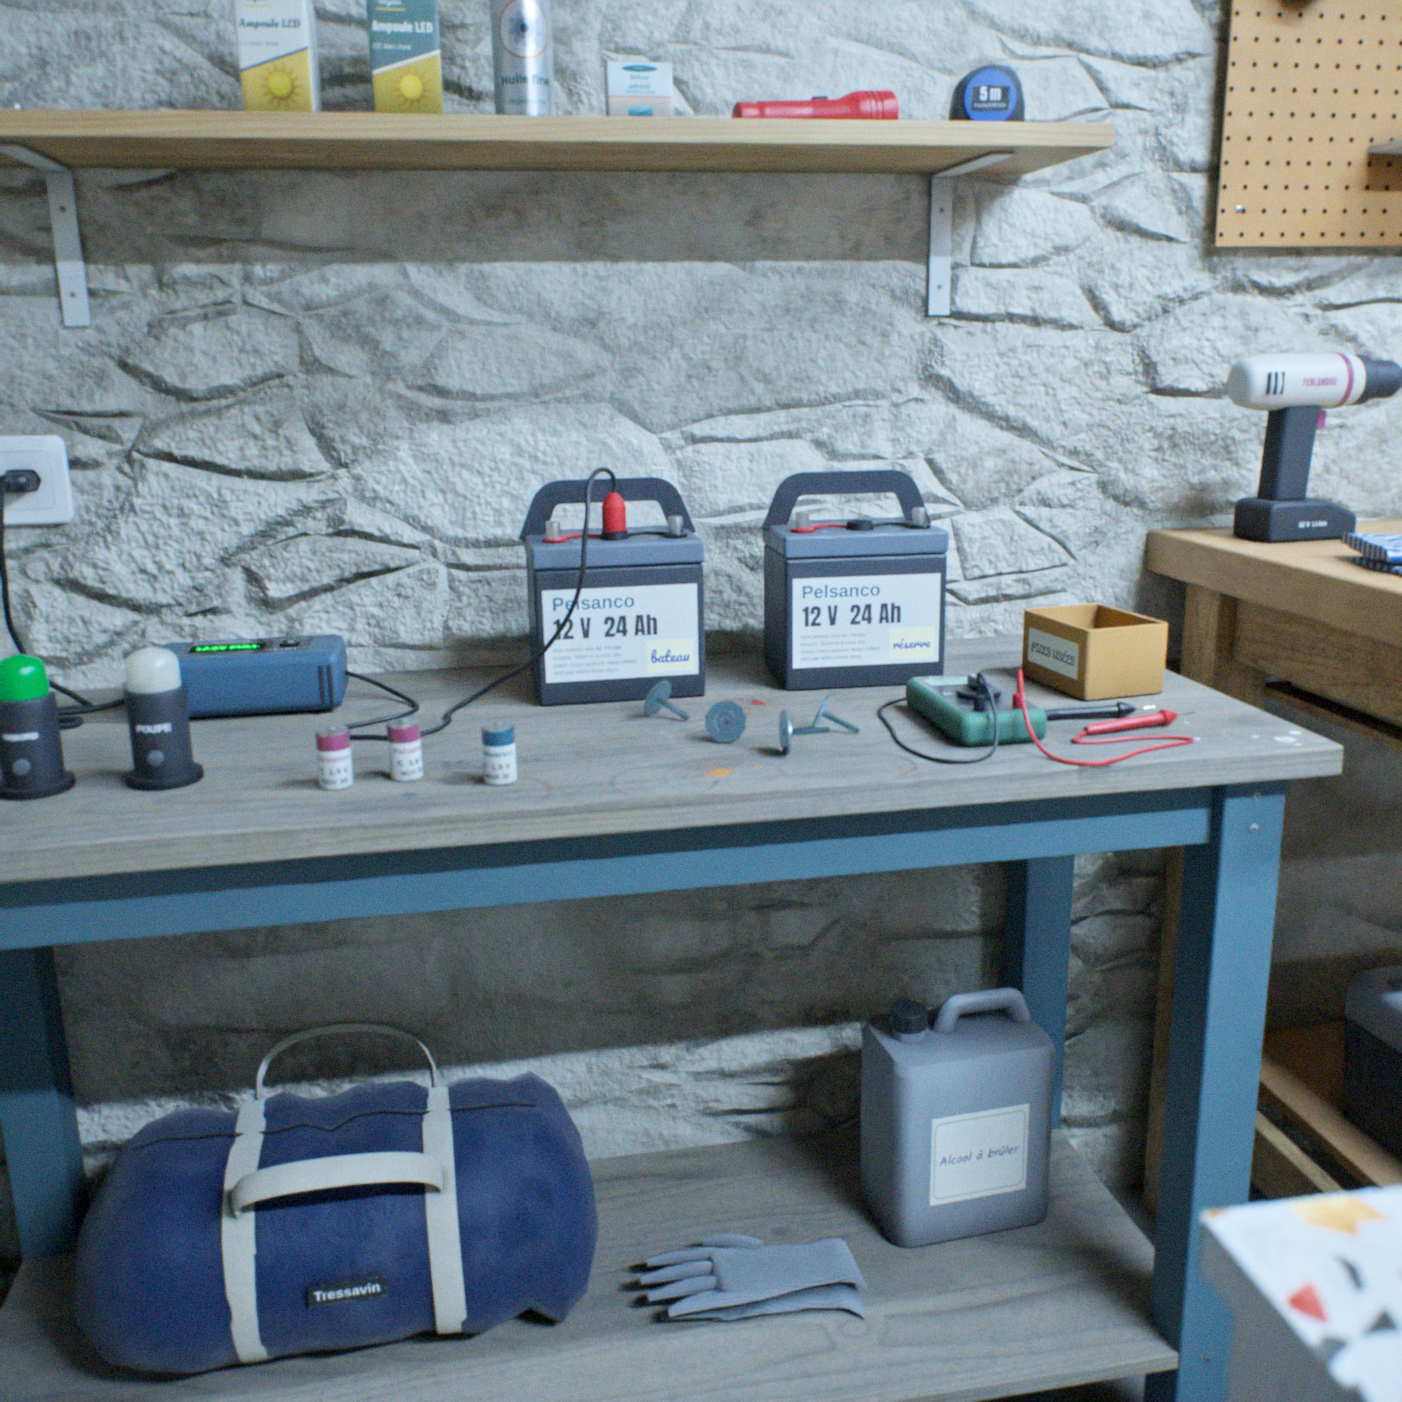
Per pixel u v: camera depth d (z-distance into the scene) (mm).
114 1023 1515
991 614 1595
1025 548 1584
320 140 1164
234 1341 1248
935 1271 1429
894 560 1336
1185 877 1240
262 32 1188
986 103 1336
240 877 1038
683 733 1214
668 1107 1670
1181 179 1514
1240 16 1459
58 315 1335
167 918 1035
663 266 1432
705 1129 1687
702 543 1301
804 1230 1500
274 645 1316
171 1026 1528
